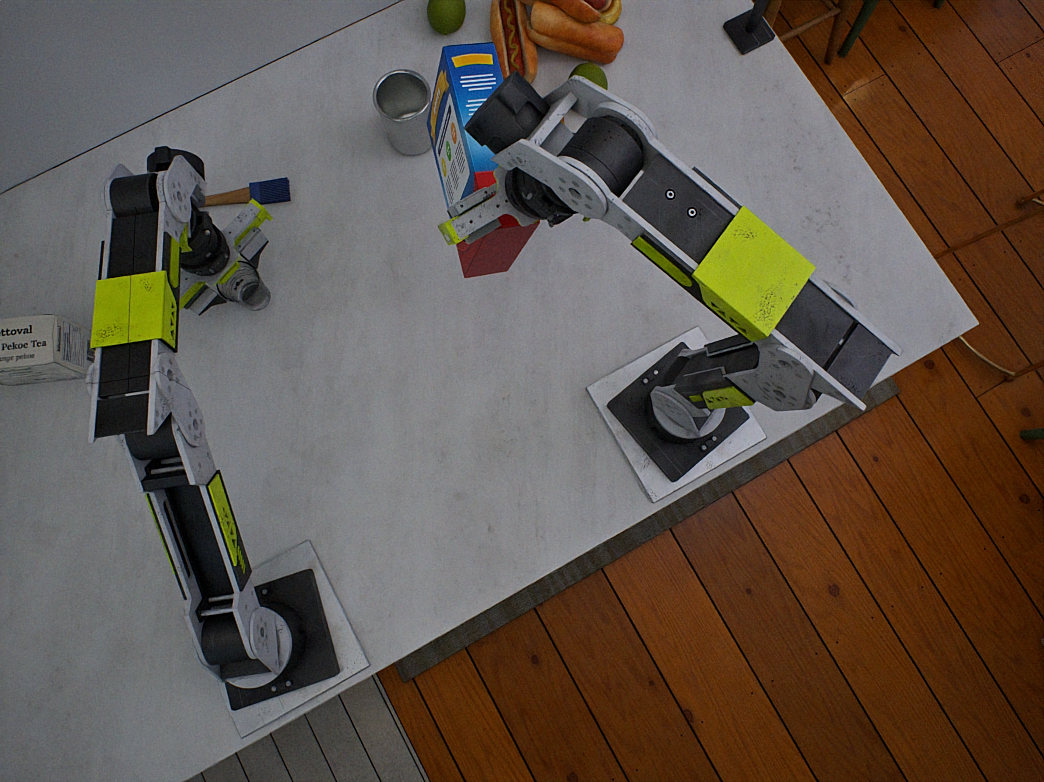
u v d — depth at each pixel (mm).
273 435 1004
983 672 1704
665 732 1675
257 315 1039
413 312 1041
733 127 1102
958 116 1998
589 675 1700
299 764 1658
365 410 1012
